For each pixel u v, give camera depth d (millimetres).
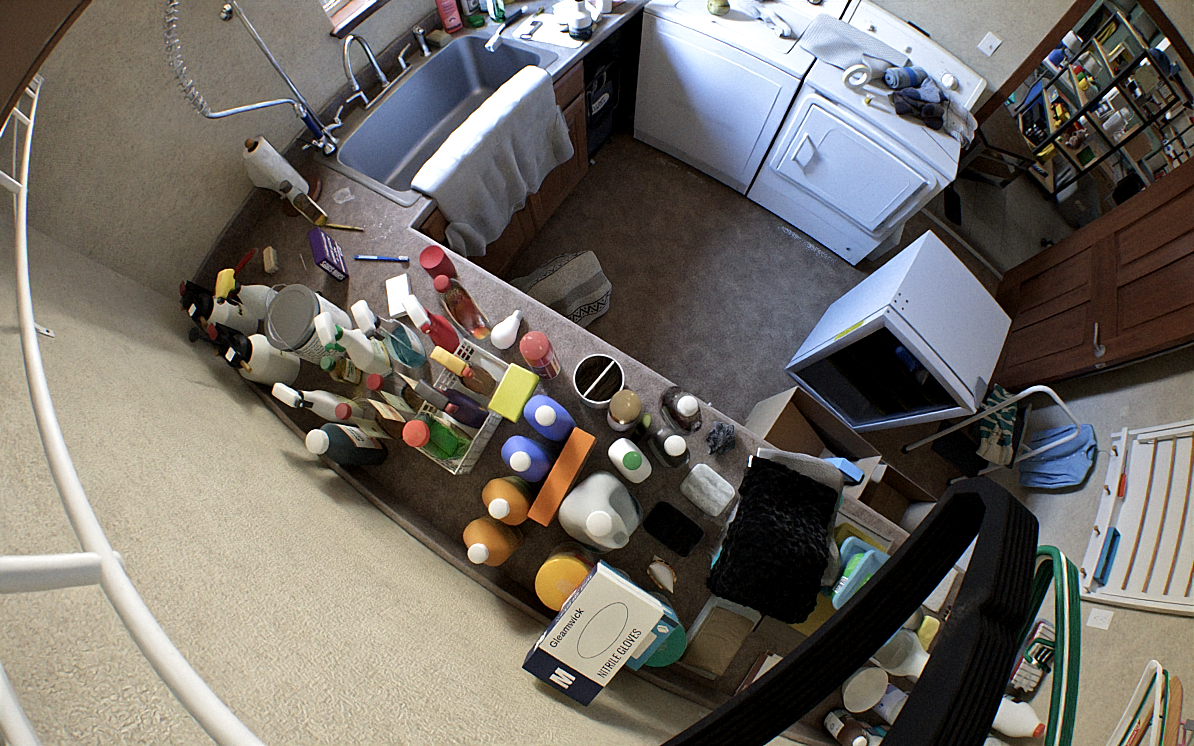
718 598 966
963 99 1262
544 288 1815
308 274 1126
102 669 127
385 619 549
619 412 830
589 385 1072
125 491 314
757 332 2061
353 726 313
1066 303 1417
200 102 585
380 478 1027
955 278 1221
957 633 153
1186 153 1442
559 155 1589
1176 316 662
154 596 247
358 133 1240
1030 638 884
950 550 252
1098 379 1246
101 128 443
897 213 1595
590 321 2033
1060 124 1845
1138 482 819
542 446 984
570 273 1846
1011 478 1636
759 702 232
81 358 377
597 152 2234
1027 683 815
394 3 1065
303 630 400
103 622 163
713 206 2181
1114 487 885
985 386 1144
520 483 948
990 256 2196
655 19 1386
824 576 792
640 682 839
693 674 950
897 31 1224
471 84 1557
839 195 1722
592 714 614
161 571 282
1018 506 200
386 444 1043
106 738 80
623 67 2143
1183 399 675
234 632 307
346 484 918
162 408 528
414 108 1392
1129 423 971
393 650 490
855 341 1411
